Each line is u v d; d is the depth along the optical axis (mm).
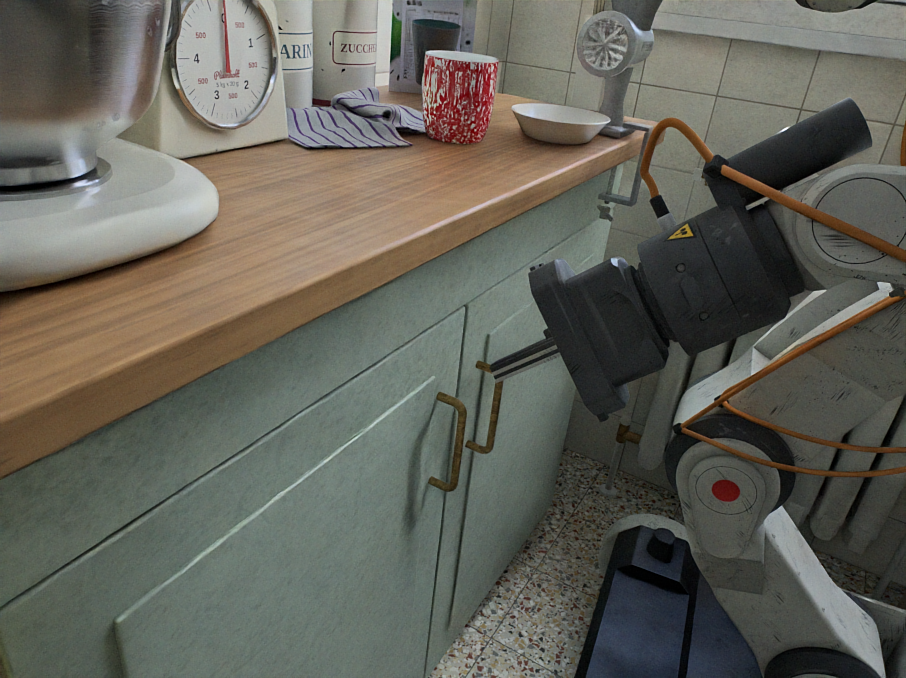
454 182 642
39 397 284
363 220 520
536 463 1208
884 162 1193
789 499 1354
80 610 403
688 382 1530
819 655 854
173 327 346
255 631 571
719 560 828
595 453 1729
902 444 1206
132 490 408
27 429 281
